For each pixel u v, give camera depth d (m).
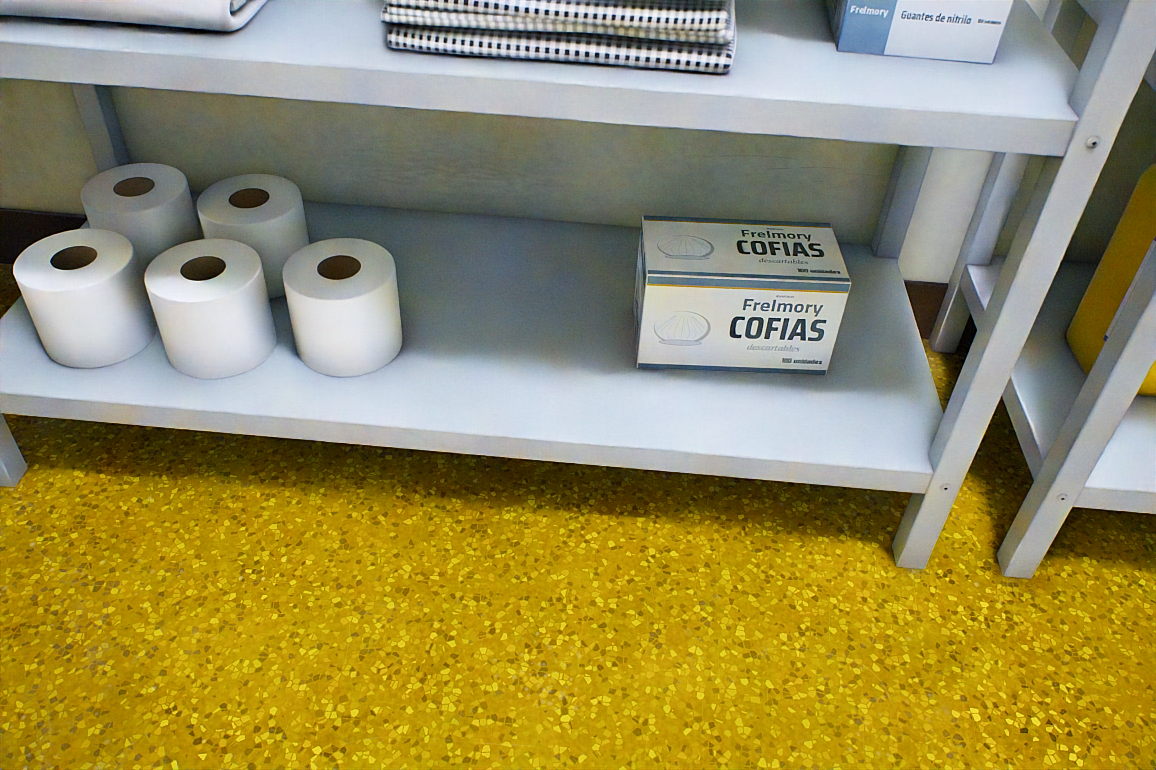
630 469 1.097
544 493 1.065
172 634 0.912
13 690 0.862
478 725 0.855
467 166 1.193
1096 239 1.188
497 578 0.976
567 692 0.883
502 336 1.046
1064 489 0.913
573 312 1.083
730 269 0.947
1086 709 0.891
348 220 1.208
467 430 0.934
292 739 0.838
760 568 0.998
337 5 0.784
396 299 0.982
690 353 0.999
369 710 0.861
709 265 0.951
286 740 0.837
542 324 1.064
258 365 0.994
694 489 1.078
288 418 0.939
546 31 0.715
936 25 0.731
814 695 0.890
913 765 0.843
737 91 0.691
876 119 0.691
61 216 1.284
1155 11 0.626
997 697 0.896
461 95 0.705
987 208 1.137
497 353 1.024
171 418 0.952
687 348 0.994
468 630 0.928
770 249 0.977
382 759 0.828
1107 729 0.876
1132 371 0.816
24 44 0.708
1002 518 1.064
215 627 0.919
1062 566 1.016
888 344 1.062
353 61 0.704
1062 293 1.150
